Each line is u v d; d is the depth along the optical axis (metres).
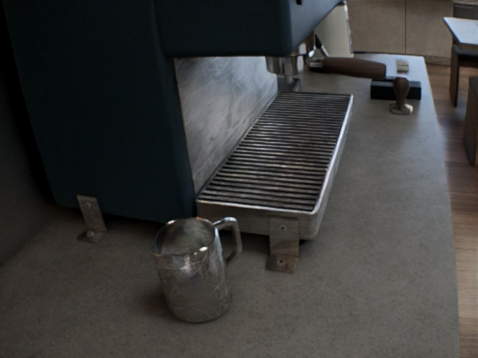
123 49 0.508
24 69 0.578
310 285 0.539
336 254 0.586
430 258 0.550
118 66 0.522
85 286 0.570
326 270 0.560
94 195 0.652
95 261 0.618
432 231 0.601
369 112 1.014
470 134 2.560
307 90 1.186
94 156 0.612
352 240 0.608
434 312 0.466
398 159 0.801
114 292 0.557
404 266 0.545
